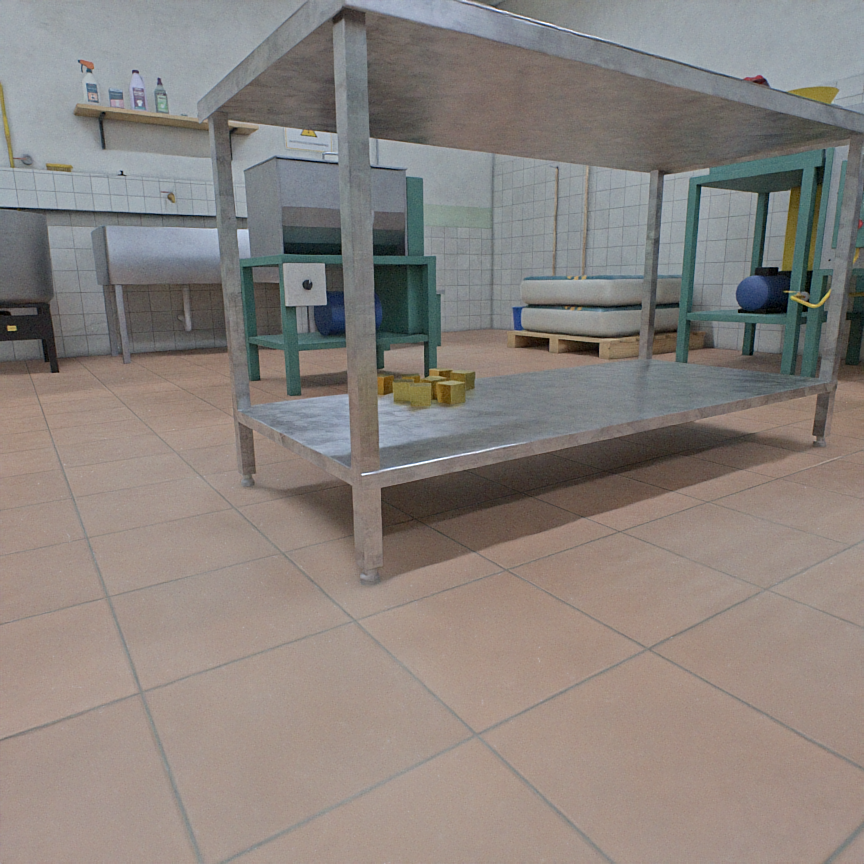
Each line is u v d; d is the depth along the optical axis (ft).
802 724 2.370
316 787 2.104
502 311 21.022
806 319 10.507
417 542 4.064
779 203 13.219
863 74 11.694
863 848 1.854
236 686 2.637
